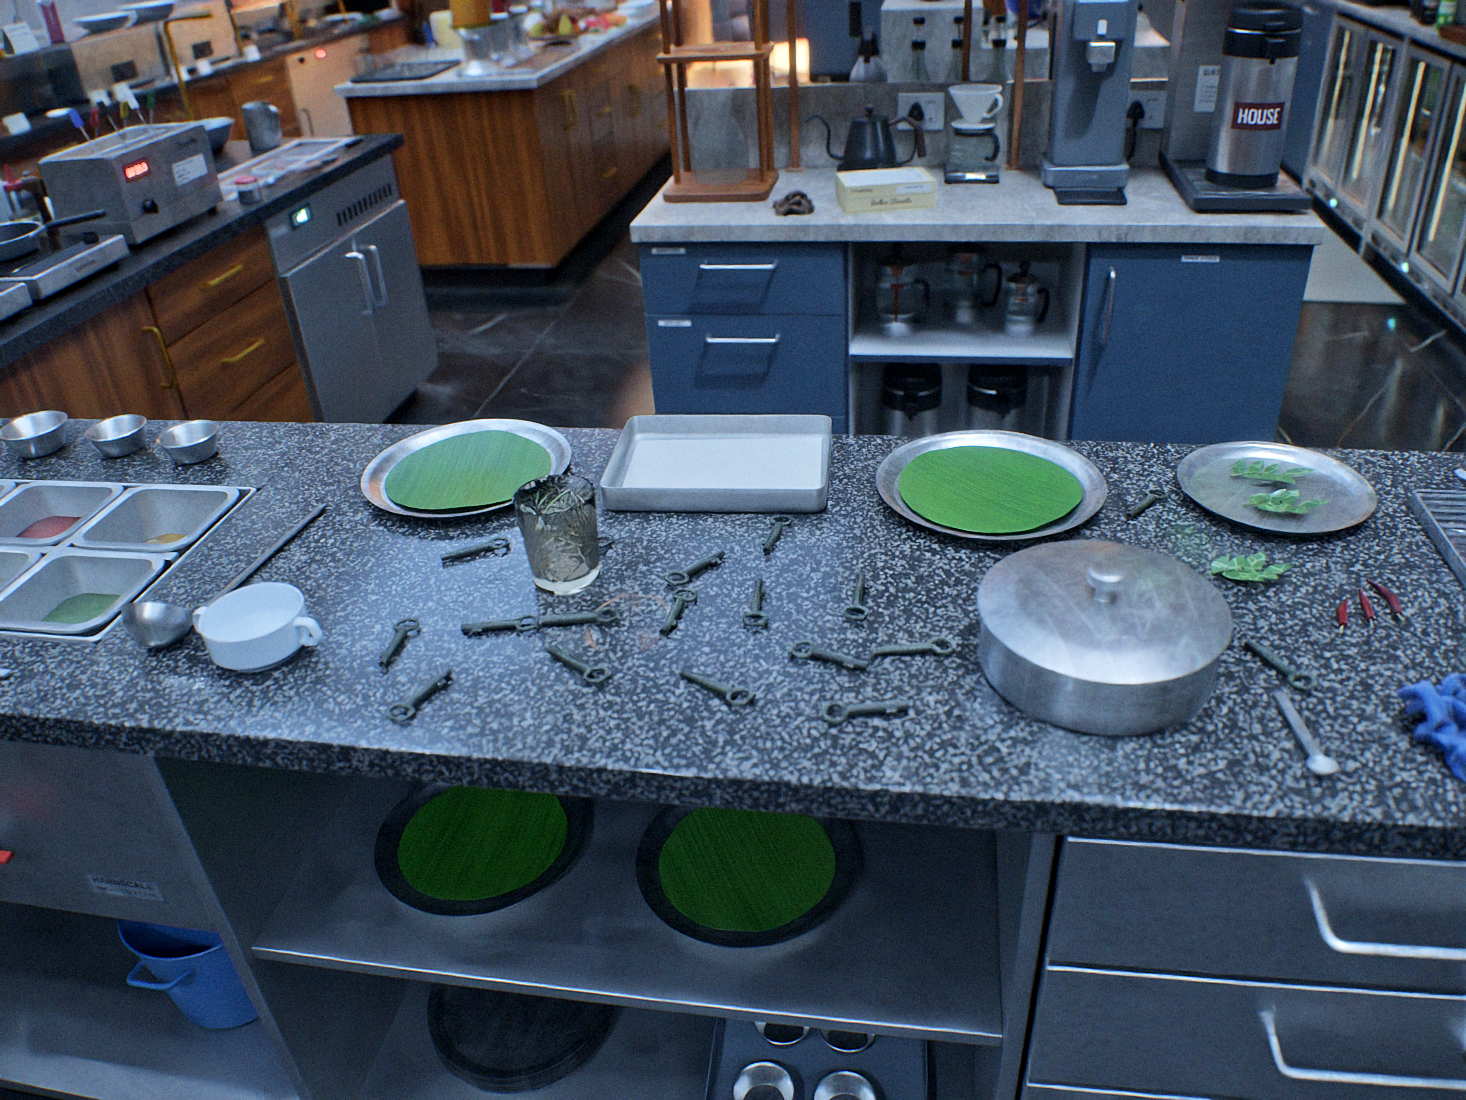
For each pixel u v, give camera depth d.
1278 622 1.069
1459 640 1.028
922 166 2.732
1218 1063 1.037
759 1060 1.545
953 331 2.619
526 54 4.889
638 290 4.807
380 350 3.480
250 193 2.812
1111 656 0.930
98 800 1.142
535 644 1.107
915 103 2.639
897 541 1.236
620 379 3.970
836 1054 1.546
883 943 1.229
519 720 1.009
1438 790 0.866
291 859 1.348
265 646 1.070
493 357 4.227
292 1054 1.358
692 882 1.314
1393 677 0.988
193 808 1.156
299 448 1.531
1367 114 4.810
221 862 1.207
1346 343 3.921
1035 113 2.620
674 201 2.545
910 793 0.908
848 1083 1.486
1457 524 1.163
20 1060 1.589
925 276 2.885
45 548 1.327
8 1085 1.569
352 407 3.325
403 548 1.282
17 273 2.183
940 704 0.996
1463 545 1.132
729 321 2.508
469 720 1.012
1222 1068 1.040
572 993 1.202
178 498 1.439
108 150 2.508
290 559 1.275
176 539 1.458
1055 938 0.979
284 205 2.898
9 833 1.206
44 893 1.258
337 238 3.237
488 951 1.247
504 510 1.346
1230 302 2.296
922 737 0.960
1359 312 4.175
